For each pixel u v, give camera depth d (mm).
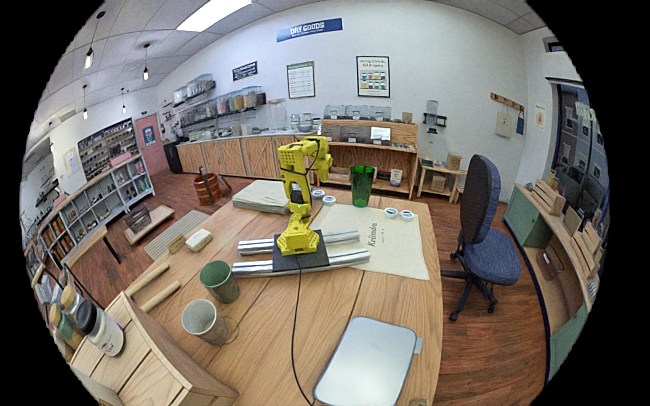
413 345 208
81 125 1468
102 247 1447
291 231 412
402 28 1426
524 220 1077
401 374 169
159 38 1252
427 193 2331
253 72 2529
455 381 449
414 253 458
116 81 1607
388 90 2031
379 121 2091
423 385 166
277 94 2641
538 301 537
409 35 1454
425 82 1762
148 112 3647
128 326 134
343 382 174
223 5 1163
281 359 250
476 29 870
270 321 323
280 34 2009
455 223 1698
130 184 2518
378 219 610
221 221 651
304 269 432
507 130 1435
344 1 1411
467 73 1393
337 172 2764
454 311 876
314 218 641
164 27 1039
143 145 3918
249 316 331
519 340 407
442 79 1628
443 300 978
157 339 156
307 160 2494
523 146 1393
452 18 966
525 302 629
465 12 763
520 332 454
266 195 727
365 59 1897
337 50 1951
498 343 509
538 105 783
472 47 1110
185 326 226
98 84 1097
